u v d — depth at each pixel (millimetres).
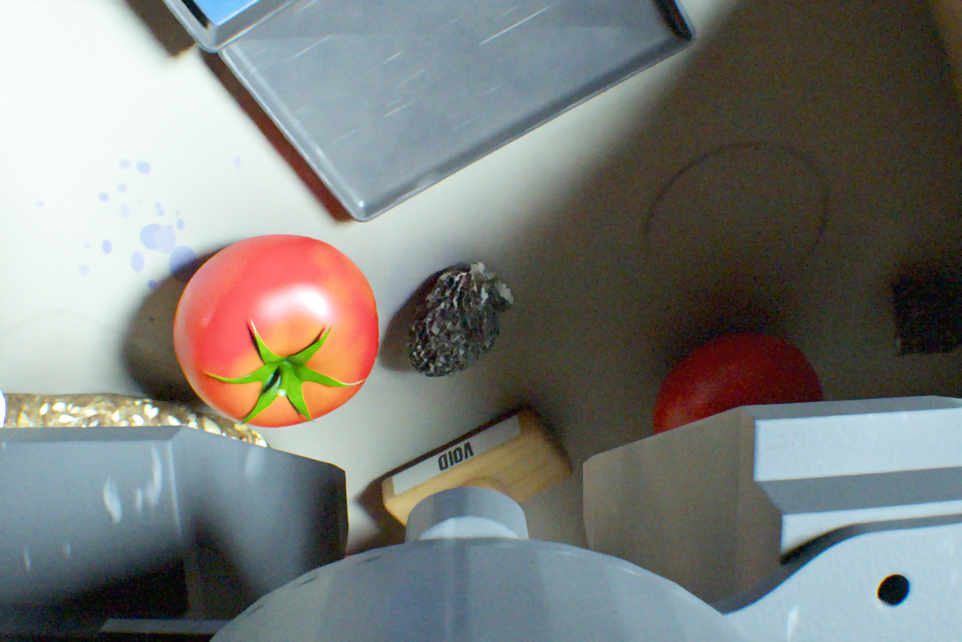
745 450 112
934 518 98
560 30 308
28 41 288
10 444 107
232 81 307
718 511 121
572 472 406
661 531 141
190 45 298
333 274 316
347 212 331
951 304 382
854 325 402
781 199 361
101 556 109
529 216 351
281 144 322
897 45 328
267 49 299
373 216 332
